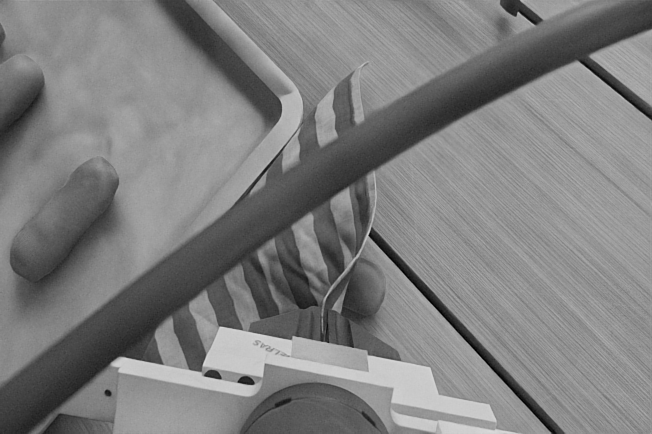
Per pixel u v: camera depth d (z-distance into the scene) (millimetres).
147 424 184
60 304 365
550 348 322
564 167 350
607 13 85
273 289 336
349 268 286
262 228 83
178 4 407
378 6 398
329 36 396
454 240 346
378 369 215
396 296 341
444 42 384
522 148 356
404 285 343
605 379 314
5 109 387
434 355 329
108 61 411
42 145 399
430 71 379
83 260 371
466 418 195
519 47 86
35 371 76
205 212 352
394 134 85
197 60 402
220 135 383
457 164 359
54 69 415
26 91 391
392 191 360
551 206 344
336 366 187
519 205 347
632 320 321
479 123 365
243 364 197
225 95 391
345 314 342
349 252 317
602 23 85
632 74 360
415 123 86
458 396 322
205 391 182
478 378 323
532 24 381
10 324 365
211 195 369
